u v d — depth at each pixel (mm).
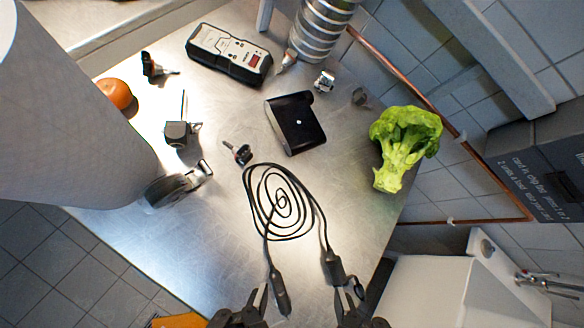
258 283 297
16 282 801
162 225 275
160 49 338
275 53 420
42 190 135
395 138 365
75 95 123
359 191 400
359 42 439
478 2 300
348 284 317
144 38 379
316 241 345
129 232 258
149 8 351
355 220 380
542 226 529
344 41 488
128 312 918
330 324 315
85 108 133
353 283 347
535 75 322
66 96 115
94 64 332
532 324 716
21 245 839
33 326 784
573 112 292
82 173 152
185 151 311
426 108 494
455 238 826
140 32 363
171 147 305
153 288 981
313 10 333
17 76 85
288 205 345
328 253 328
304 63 440
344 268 349
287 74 416
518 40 304
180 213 287
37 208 895
